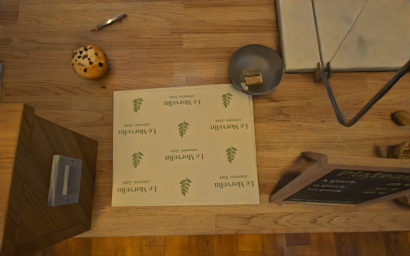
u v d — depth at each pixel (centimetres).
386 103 59.0
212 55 62.2
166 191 53.4
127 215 53.0
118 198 53.1
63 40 63.3
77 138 47.3
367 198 46.0
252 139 56.1
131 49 62.6
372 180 35.6
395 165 29.3
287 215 53.0
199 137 56.2
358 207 52.4
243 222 52.7
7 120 32.2
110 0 66.2
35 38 63.5
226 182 53.8
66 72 61.1
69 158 42.1
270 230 52.3
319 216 52.9
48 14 65.2
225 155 55.2
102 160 55.9
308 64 58.2
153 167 54.6
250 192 53.3
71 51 62.5
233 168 54.5
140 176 54.1
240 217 52.9
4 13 65.3
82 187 48.9
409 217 52.9
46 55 62.3
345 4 62.2
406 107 58.8
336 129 57.5
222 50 62.5
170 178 54.0
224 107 57.9
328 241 136.7
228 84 59.6
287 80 60.5
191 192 53.3
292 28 60.6
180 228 52.4
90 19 64.8
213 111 57.7
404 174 32.4
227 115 57.5
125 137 56.3
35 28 64.2
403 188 38.5
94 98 59.5
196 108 57.9
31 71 61.2
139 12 65.3
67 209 43.2
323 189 41.6
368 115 58.3
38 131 35.8
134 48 62.7
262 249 135.8
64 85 60.3
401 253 135.2
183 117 57.4
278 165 55.5
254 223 52.6
